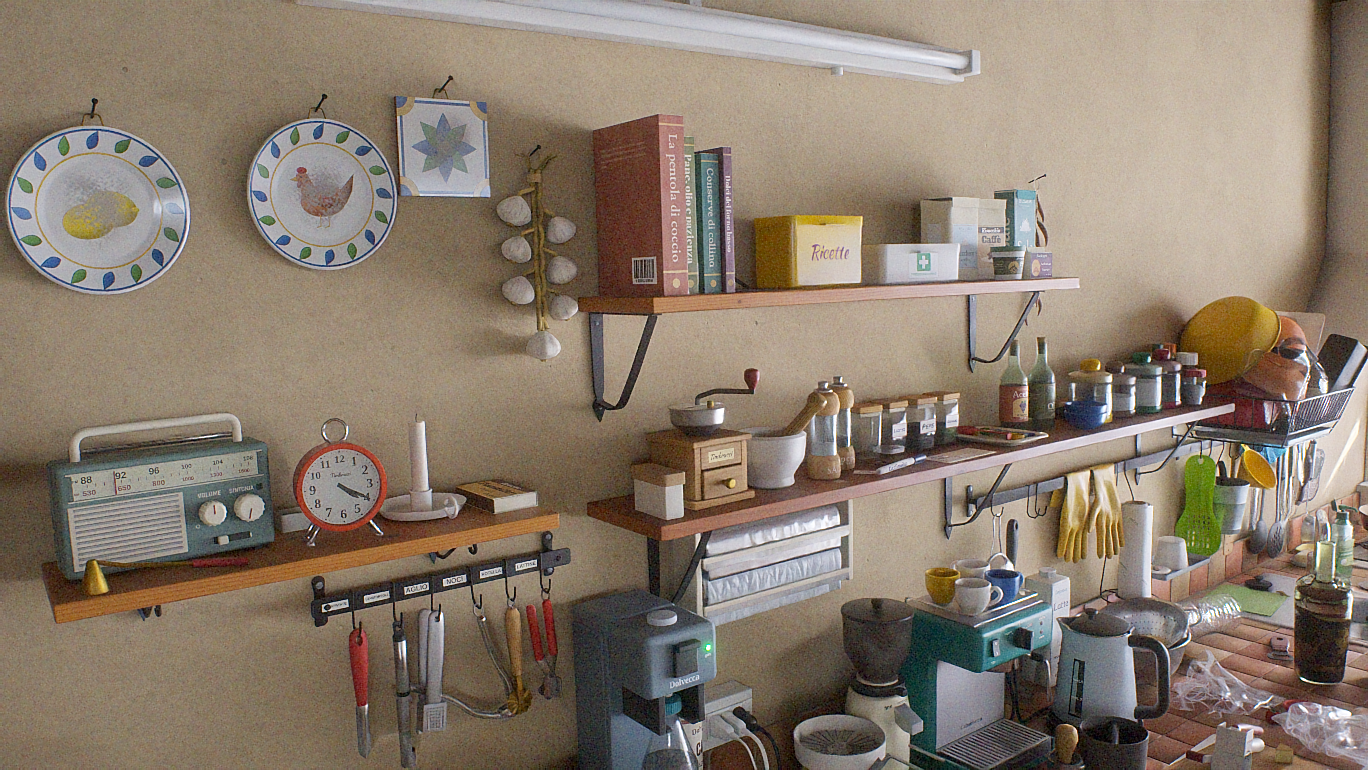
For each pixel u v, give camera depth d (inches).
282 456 49.93
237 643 49.29
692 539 62.24
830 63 67.44
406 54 52.01
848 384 73.16
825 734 66.57
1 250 42.14
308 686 51.54
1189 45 98.05
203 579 41.11
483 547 56.90
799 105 68.30
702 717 55.89
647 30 58.48
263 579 42.54
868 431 74.78
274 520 49.93
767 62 66.35
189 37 45.85
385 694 54.06
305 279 49.94
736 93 65.04
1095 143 89.48
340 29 49.90
